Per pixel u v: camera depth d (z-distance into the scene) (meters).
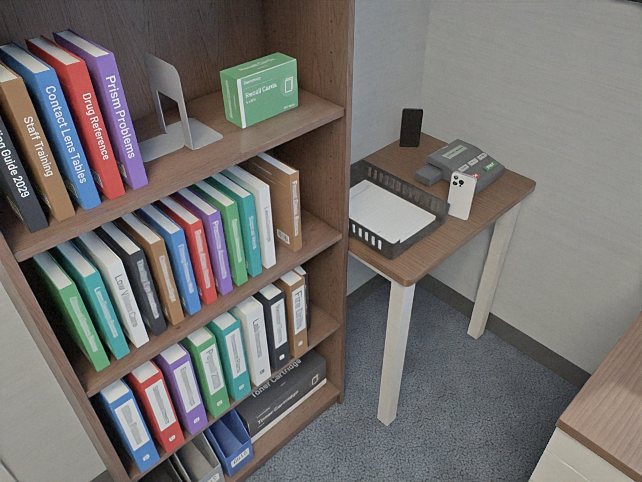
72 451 1.489
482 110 1.725
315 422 1.858
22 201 0.788
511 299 2.012
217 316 1.189
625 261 1.598
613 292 1.676
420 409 1.896
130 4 1.004
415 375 2.010
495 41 1.583
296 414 1.785
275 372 1.488
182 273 1.092
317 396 1.839
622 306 1.675
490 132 1.741
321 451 1.775
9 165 0.751
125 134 0.855
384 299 2.320
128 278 1.064
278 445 1.708
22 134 0.744
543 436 1.814
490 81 1.655
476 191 1.611
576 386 1.966
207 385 1.282
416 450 1.776
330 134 1.241
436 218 1.523
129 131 0.857
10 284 0.861
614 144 1.463
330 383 1.880
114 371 1.055
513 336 2.089
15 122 0.739
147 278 1.031
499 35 1.565
